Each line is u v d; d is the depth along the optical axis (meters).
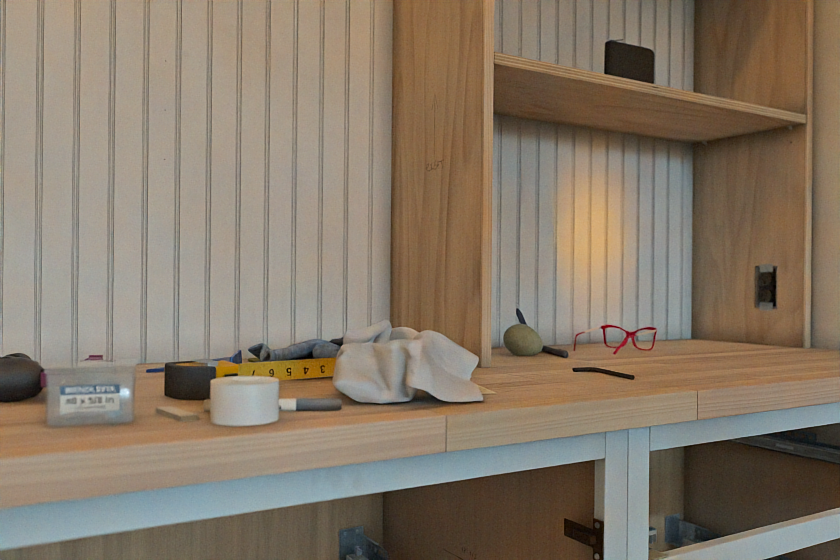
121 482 0.613
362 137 1.426
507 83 1.336
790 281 1.672
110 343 1.202
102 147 1.192
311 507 1.367
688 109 1.521
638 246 1.804
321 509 1.377
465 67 1.246
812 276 1.657
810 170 1.648
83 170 1.178
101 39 1.191
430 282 1.333
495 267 1.586
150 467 0.625
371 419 0.745
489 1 1.206
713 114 1.564
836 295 1.611
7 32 1.124
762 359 1.383
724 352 1.519
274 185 1.338
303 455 0.694
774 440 1.596
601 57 1.738
